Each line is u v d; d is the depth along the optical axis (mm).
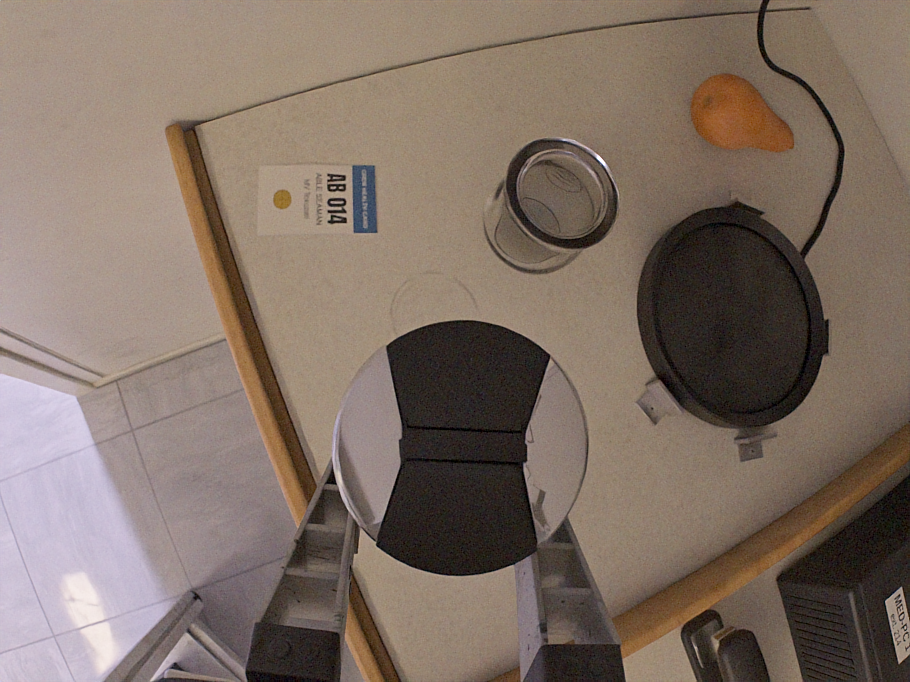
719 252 509
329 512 174
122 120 408
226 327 421
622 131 527
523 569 164
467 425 130
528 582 156
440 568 128
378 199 473
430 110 494
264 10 364
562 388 131
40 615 989
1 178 392
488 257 483
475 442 130
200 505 1093
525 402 131
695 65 560
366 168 474
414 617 429
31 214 461
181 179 430
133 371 1092
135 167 478
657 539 474
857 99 610
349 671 1095
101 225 543
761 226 519
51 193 449
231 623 1068
